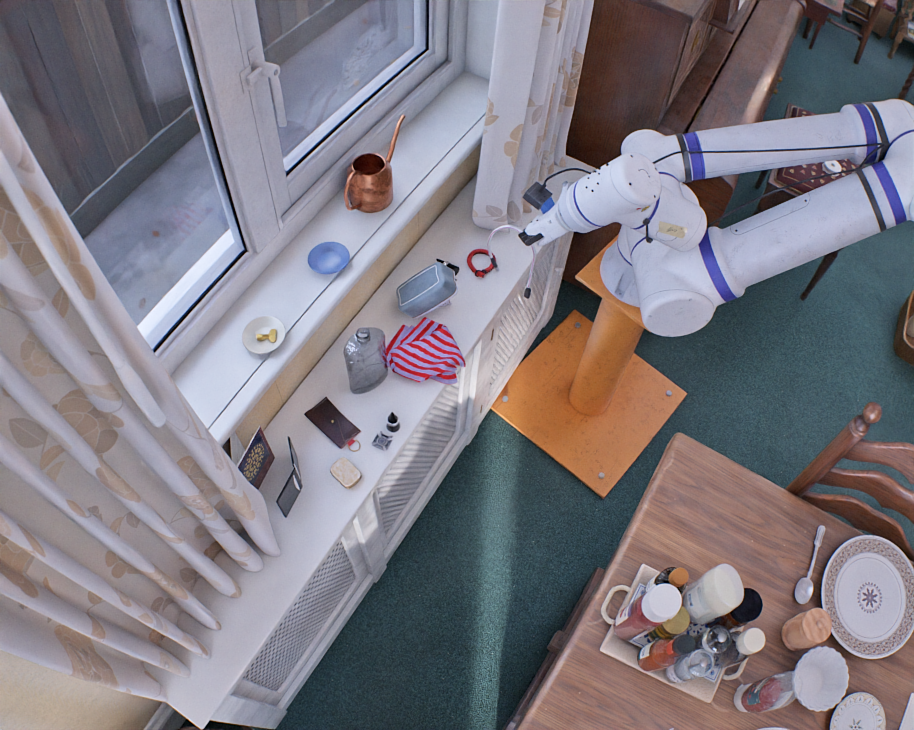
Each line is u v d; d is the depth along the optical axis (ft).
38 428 2.259
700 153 4.172
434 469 6.599
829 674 3.635
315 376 4.924
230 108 3.472
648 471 7.076
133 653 3.109
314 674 5.991
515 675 6.032
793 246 4.103
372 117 4.981
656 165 4.182
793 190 7.105
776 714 3.590
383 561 6.251
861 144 3.847
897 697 3.573
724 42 6.781
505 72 4.192
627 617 3.570
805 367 7.756
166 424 2.686
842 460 7.141
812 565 4.025
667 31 4.917
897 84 11.243
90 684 3.957
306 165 4.591
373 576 6.194
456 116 5.449
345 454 4.635
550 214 4.382
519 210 5.512
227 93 3.384
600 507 6.876
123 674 3.346
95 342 2.308
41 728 3.557
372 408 4.809
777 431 7.322
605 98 5.800
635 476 7.047
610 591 3.998
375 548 5.700
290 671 5.603
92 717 4.151
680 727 3.585
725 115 6.201
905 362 7.838
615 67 5.478
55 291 2.023
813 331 8.027
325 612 5.676
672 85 5.592
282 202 4.518
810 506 4.289
